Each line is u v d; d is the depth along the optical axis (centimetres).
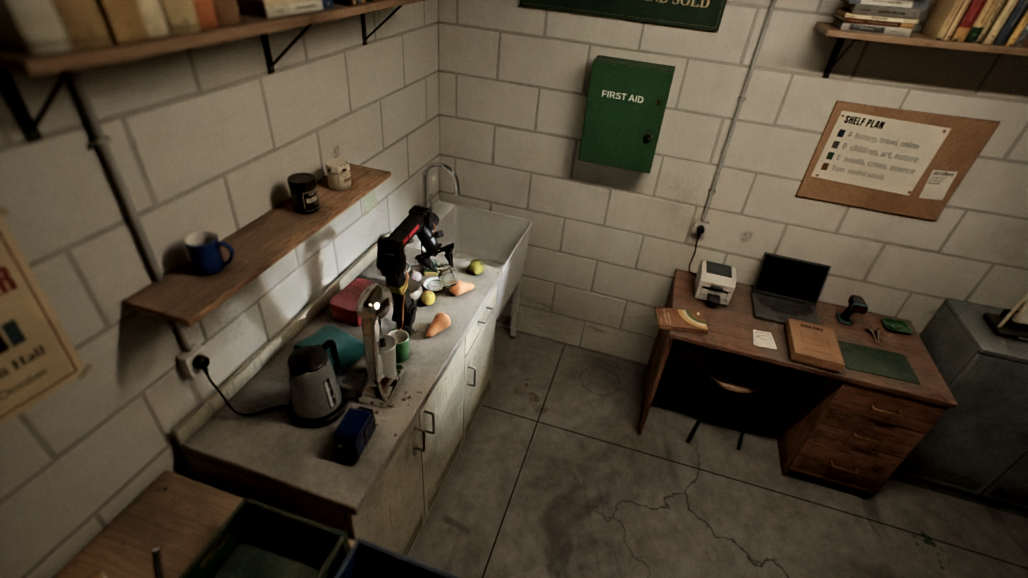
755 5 210.3
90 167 111.5
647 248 284.1
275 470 146.4
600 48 236.0
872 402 225.8
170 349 142.4
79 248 113.1
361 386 175.1
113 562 127.1
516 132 270.3
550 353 330.2
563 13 232.7
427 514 221.2
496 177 288.0
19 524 115.7
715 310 254.0
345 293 203.5
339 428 147.9
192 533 134.0
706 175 253.0
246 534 133.5
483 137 277.3
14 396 107.8
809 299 260.8
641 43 230.0
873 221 241.6
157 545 131.0
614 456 269.0
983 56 198.9
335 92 186.9
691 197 261.2
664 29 224.4
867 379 221.4
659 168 258.2
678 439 281.5
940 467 256.0
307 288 198.5
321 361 152.6
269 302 178.6
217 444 151.7
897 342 244.6
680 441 280.5
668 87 222.6
